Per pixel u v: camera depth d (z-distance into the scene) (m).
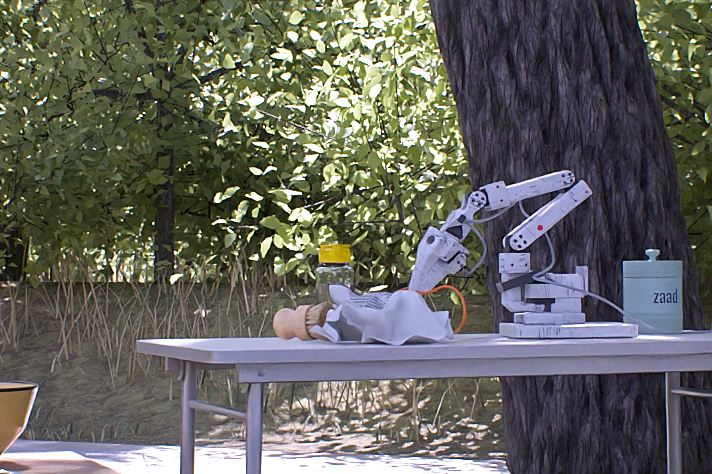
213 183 12.309
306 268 9.224
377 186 9.587
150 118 11.507
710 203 10.921
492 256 4.222
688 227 10.132
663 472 3.992
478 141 4.242
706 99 8.218
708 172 9.774
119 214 11.807
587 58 4.133
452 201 10.849
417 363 2.611
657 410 4.023
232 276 12.504
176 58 11.192
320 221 12.257
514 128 4.171
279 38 11.752
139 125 11.241
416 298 2.675
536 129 4.139
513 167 4.158
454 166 10.419
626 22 4.219
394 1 11.356
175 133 11.684
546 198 4.119
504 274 2.886
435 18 4.342
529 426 4.130
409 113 9.875
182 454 2.879
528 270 2.873
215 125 12.118
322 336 2.785
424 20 10.360
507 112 4.191
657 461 3.992
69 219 11.413
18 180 11.974
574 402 4.038
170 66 12.904
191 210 12.869
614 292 4.047
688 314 4.151
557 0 4.162
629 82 4.172
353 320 2.661
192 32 11.235
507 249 2.888
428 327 2.654
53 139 11.116
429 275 2.883
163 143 11.426
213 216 14.468
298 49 11.750
